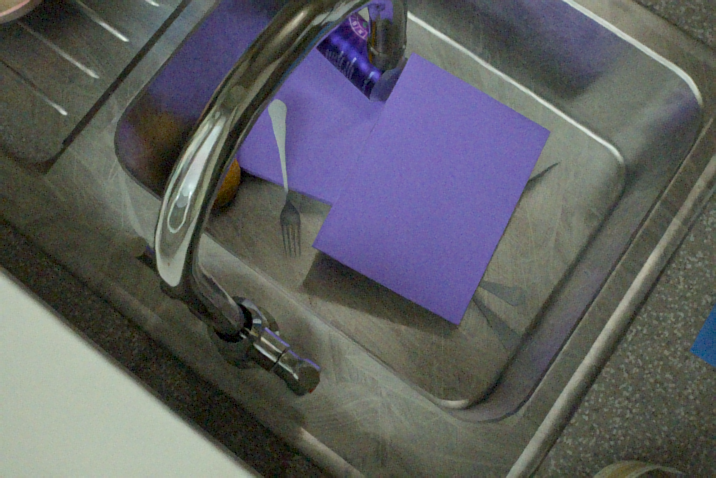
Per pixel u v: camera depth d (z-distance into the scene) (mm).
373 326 855
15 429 501
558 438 658
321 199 865
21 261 706
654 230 696
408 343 850
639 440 655
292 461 658
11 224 712
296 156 880
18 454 497
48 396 505
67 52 756
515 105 912
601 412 662
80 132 732
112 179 720
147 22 765
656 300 683
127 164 743
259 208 890
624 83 798
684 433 656
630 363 671
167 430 499
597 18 749
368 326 855
